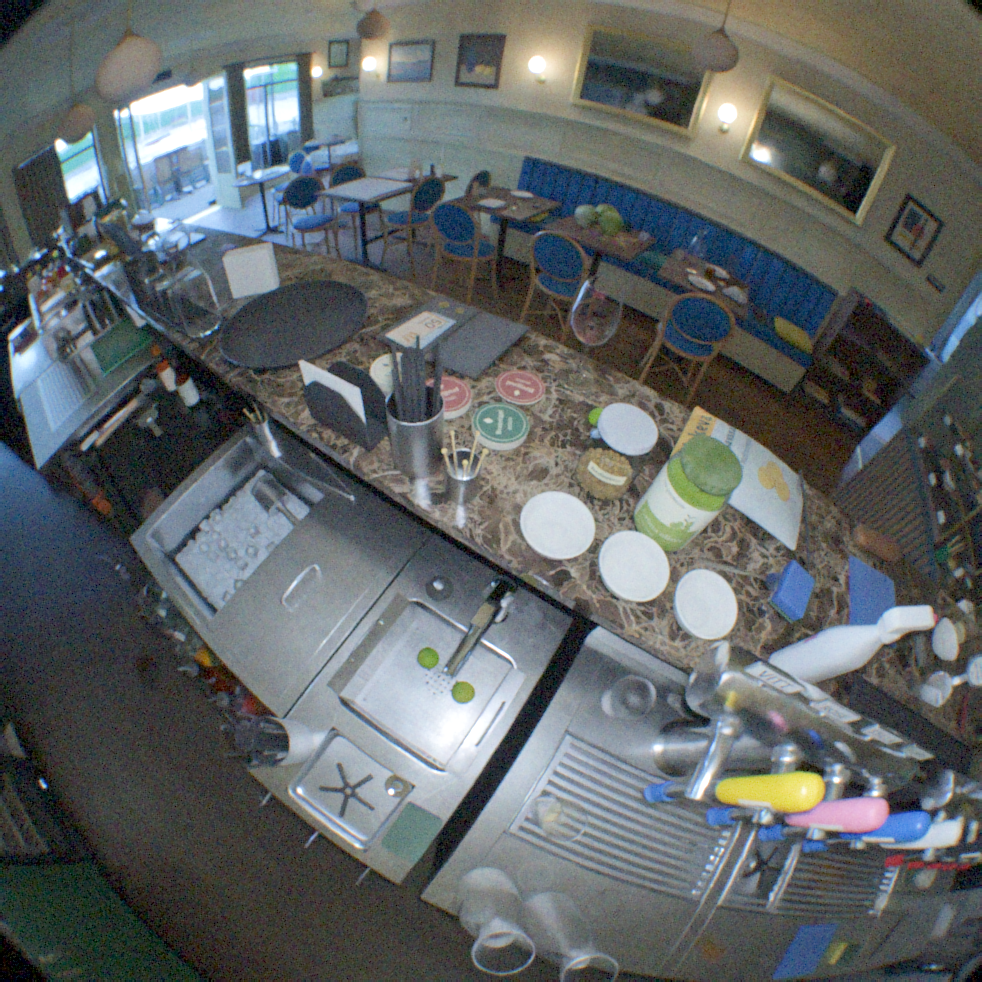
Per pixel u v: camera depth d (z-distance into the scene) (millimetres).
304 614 702
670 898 458
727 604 527
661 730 655
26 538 1353
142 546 705
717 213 2575
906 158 1241
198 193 5048
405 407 529
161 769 1025
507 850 515
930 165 1122
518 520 595
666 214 2740
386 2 1919
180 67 2035
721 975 319
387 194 2544
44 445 784
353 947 785
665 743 629
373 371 708
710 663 372
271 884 881
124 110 1739
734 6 981
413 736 708
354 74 4394
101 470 860
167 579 680
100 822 740
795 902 432
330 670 656
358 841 503
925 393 2919
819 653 403
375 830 528
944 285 1667
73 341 1072
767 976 286
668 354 2867
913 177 1306
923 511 1168
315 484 868
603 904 456
